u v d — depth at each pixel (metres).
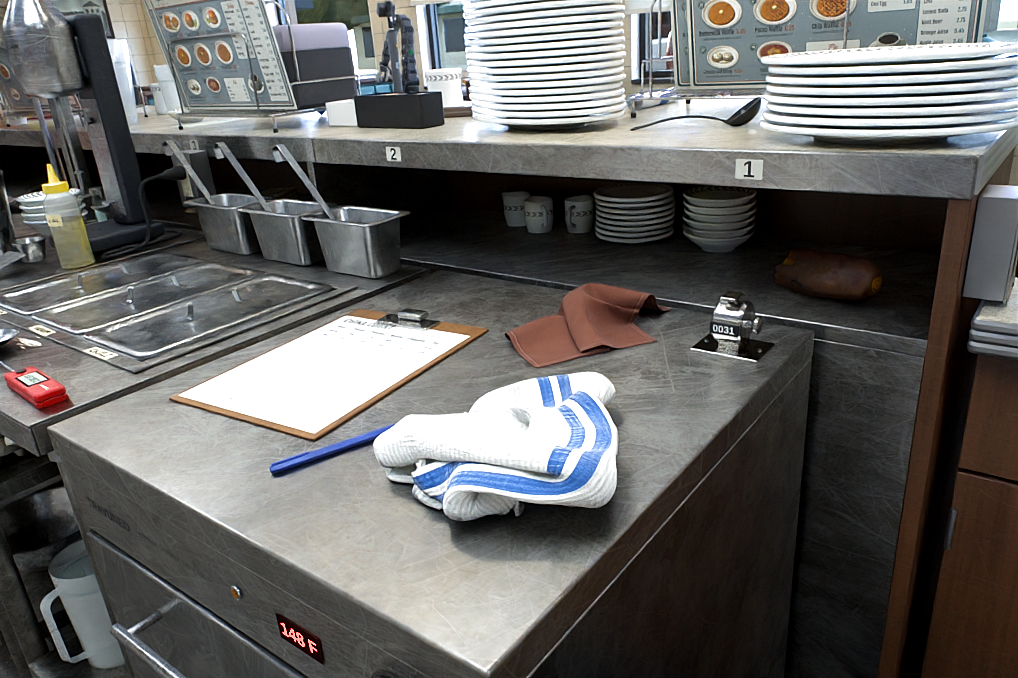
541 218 1.445
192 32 1.599
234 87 1.602
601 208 1.318
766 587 0.946
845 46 1.090
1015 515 0.891
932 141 0.865
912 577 0.990
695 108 1.407
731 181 0.937
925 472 0.916
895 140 0.858
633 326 0.964
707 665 0.805
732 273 1.144
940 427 0.939
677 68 1.275
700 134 1.069
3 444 1.505
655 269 1.190
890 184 0.829
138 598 0.813
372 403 0.808
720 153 0.933
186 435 0.772
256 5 1.425
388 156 1.288
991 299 0.846
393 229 1.237
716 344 0.885
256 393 0.847
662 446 0.686
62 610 1.562
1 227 1.548
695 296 1.059
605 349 0.901
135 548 0.775
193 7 1.553
